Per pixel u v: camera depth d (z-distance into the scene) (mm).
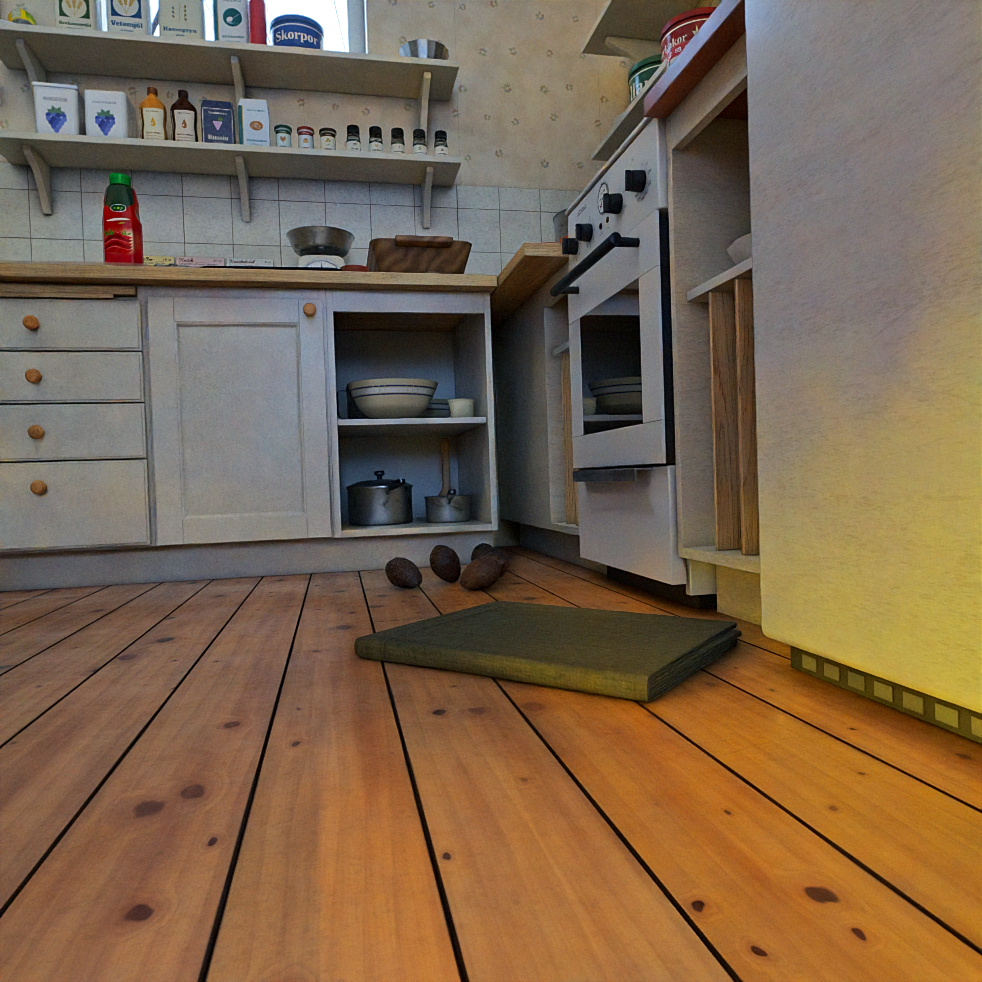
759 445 898
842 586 759
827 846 482
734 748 657
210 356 1914
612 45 2437
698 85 1150
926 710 699
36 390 1824
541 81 2688
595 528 1656
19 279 1804
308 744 703
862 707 756
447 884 452
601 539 1621
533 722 744
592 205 1587
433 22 2604
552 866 469
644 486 1384
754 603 1178
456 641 990
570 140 2713
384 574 1976
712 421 1187
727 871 456
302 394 1956
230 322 1918
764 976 360
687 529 1264
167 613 1472
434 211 2605
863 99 704
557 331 2034
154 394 1880
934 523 639
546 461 2055
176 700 864
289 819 547
